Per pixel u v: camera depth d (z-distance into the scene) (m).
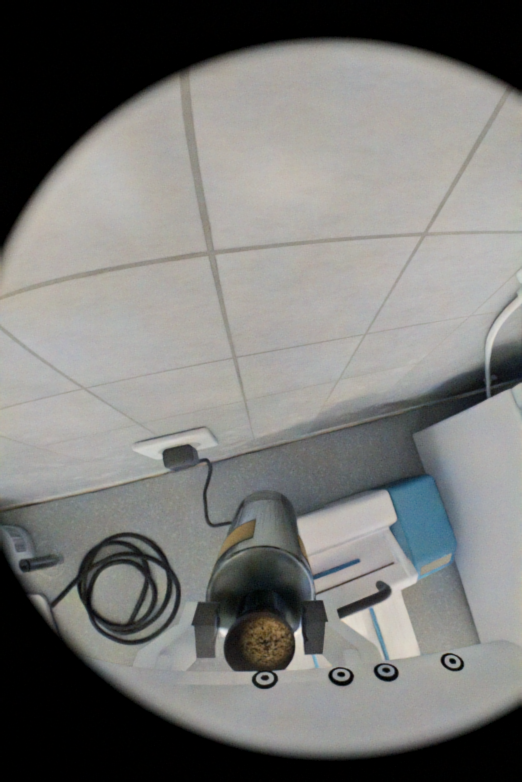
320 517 0.459
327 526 0.456
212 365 0.217
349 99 0.079
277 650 0.110
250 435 0.472
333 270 0.156
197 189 0.094
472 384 0.621
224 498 0.553
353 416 0.574
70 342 0.143
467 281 0.206
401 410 0.666
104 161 0.074
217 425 0.366
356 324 0.221
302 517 0.463
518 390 0.358
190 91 0.065
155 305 0.141
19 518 0.467
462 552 0.542
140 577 0.486
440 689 0.085
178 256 0.118
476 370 0.499
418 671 0.092
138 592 0.478
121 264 0.112
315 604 0.137
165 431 0.329
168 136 0.075
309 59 0.065
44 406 0.193
